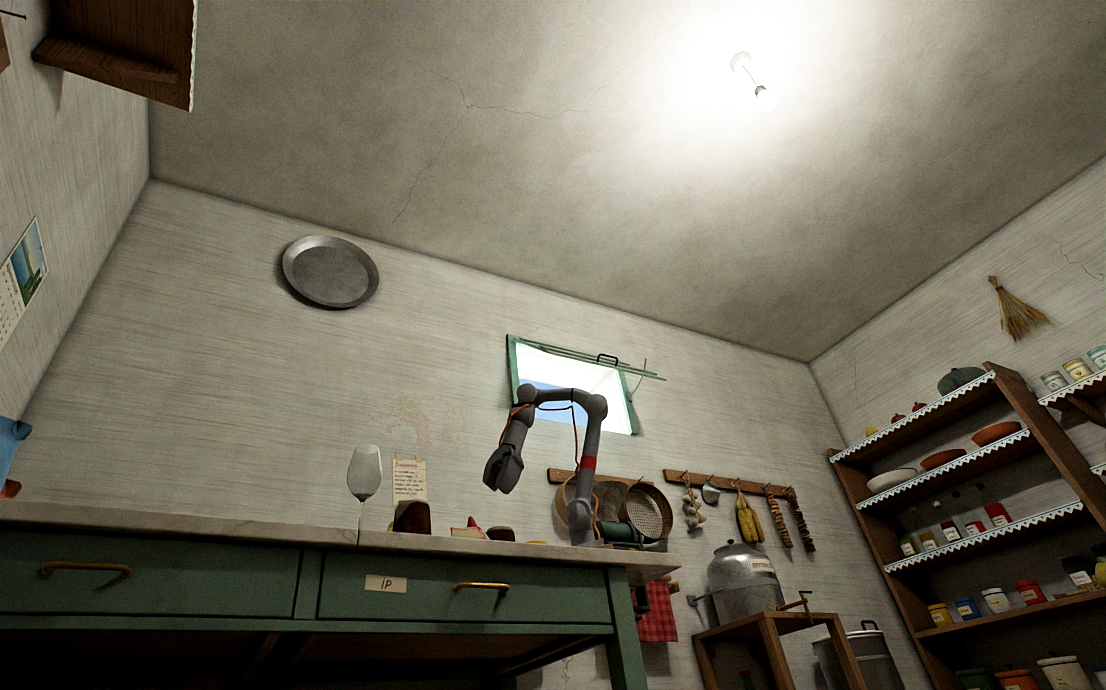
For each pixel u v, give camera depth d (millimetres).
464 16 1980
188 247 2261
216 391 1966
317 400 2121
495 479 1662
